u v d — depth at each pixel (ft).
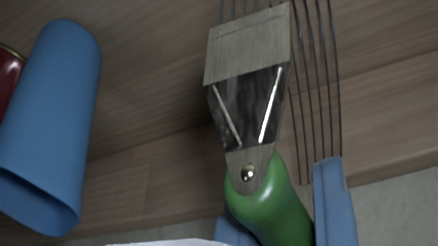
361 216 0.794
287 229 0.410
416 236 0.714
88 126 0.789
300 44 0.839
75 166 0.721
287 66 0.391
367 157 0.778
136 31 0.854
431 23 0.753
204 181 0.969
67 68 0.772
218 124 0.413
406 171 0.759
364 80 0.858
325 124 0.863
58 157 0.694
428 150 0.715
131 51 0.898
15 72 0.908
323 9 0.768
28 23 0.854
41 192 0.833
